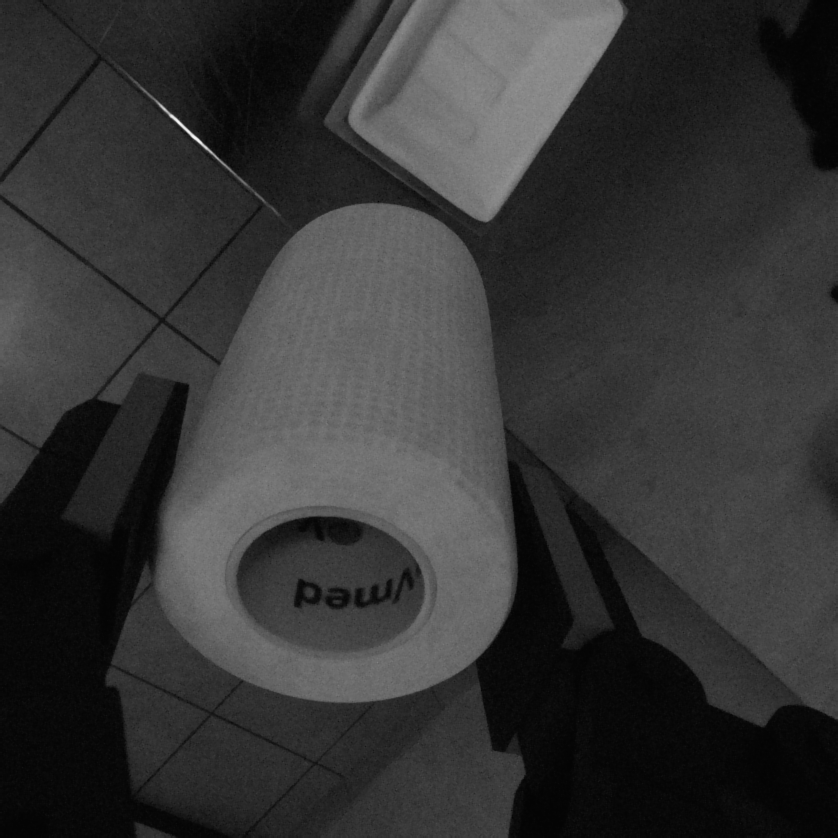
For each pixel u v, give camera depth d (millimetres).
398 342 100
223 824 1803
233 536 90
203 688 1629
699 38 429
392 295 112
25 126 1128
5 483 1330
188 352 1332
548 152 429
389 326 103
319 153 394
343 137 358
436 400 93
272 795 1812
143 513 89
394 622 100
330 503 87
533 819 87
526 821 86
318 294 111
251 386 94
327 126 355
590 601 93
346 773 1855
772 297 516
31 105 1120
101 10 342
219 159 382
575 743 77
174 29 353
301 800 1846
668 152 451
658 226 469
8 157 1138
